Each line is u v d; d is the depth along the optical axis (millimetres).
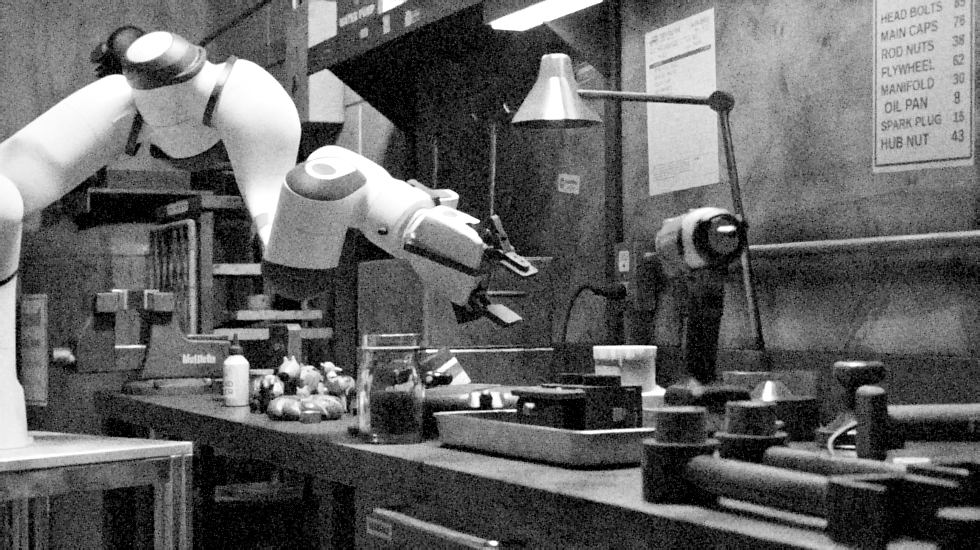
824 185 2306
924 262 2110
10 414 2257
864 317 2224
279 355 3175
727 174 2535
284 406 2424
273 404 2439
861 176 2230
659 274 2725
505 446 1797
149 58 2254
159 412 2906
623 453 1670
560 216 3057
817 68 2321
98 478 2207
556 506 1475
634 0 2800
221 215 3934
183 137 2320
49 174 2288
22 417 2300
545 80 2560
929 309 2102
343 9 3517
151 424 2964
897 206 2160
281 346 3164
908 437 1702
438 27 3167
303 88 4258
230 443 2476
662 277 2716
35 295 4660
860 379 1877
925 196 2108
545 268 2745
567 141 3031
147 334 3273
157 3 5359
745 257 2358
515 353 2719
